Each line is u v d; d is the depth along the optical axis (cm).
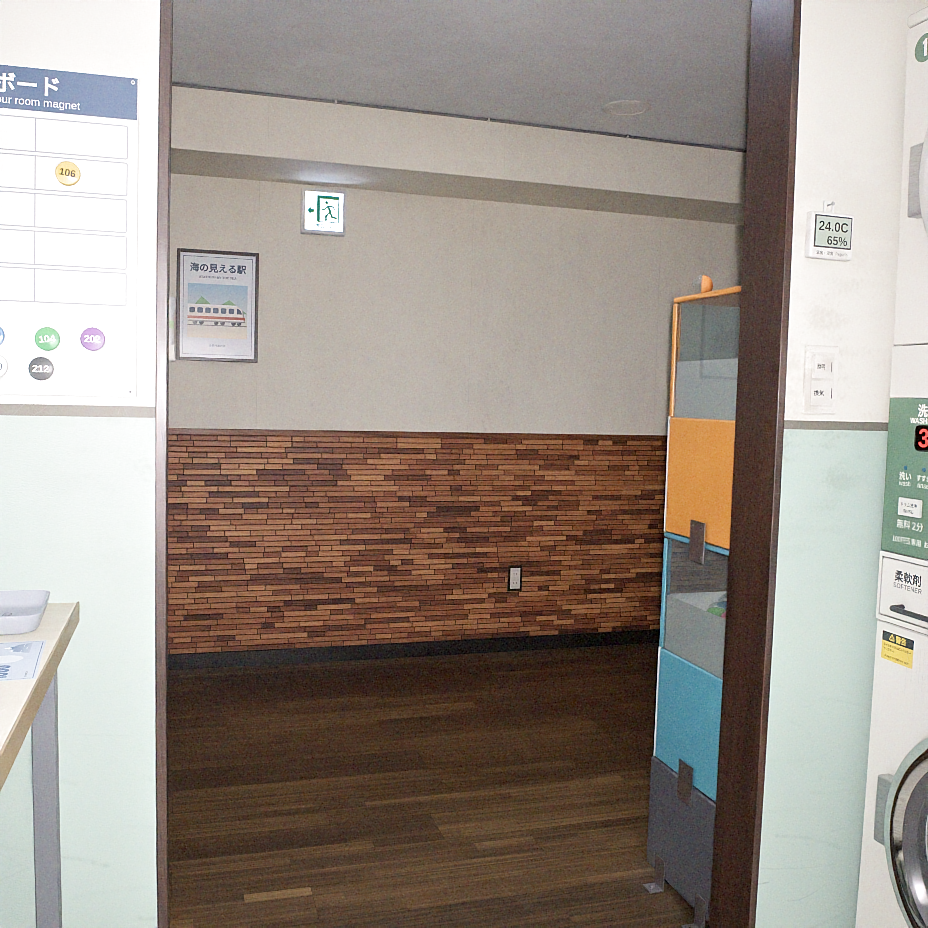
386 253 390.1
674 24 262.2
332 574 393.0
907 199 155.9
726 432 191.6
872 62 158.8
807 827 166.8
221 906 202.9
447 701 347.1
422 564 404.4
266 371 379.5
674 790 209.9
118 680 130.3
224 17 265.2
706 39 272.3
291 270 379.3
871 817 163.2
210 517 376.5
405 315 394.4
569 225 412.8
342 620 395.8
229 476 377.6
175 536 373.4
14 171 120.6
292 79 317.5
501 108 344.3
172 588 374.3
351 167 347.9
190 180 365.3
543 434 415.1
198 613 378.1
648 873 222.4
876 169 160.6
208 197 367.8
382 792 265.2
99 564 128.4
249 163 345.1
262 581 384.5
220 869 218.9
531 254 408.7
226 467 377.1
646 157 377.8
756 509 163.6
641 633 437.2
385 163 347.3
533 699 351.9
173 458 370.8
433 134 351.7
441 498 404.2
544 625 423.3
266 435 380.0
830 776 167.4
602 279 419.3
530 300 410.1
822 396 159.5
